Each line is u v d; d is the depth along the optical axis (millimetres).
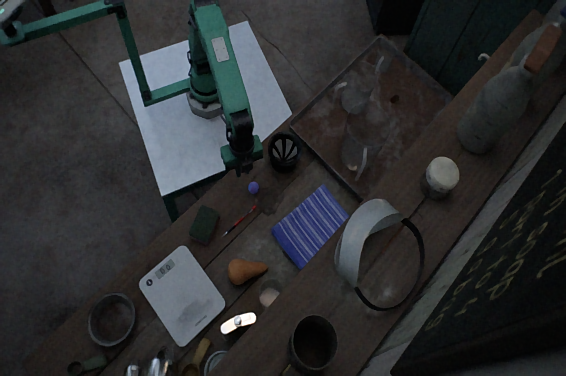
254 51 1807
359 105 1542
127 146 2316
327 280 767
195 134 1622
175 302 1197
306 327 725
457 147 906
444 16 1498
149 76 1710
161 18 2697
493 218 665
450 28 1508
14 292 1965
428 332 414
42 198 2157
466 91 969
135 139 2338
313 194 1369
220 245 1293
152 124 1623
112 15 2672
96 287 2007
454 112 942
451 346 318
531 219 376
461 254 690
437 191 819
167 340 1173
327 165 1402
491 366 277
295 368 684
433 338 381
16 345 1877
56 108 2372
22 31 1119
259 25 2743
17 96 2381
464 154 900
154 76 1712
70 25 1169
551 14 931
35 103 2373
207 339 1167
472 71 1540
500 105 780
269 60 2636
